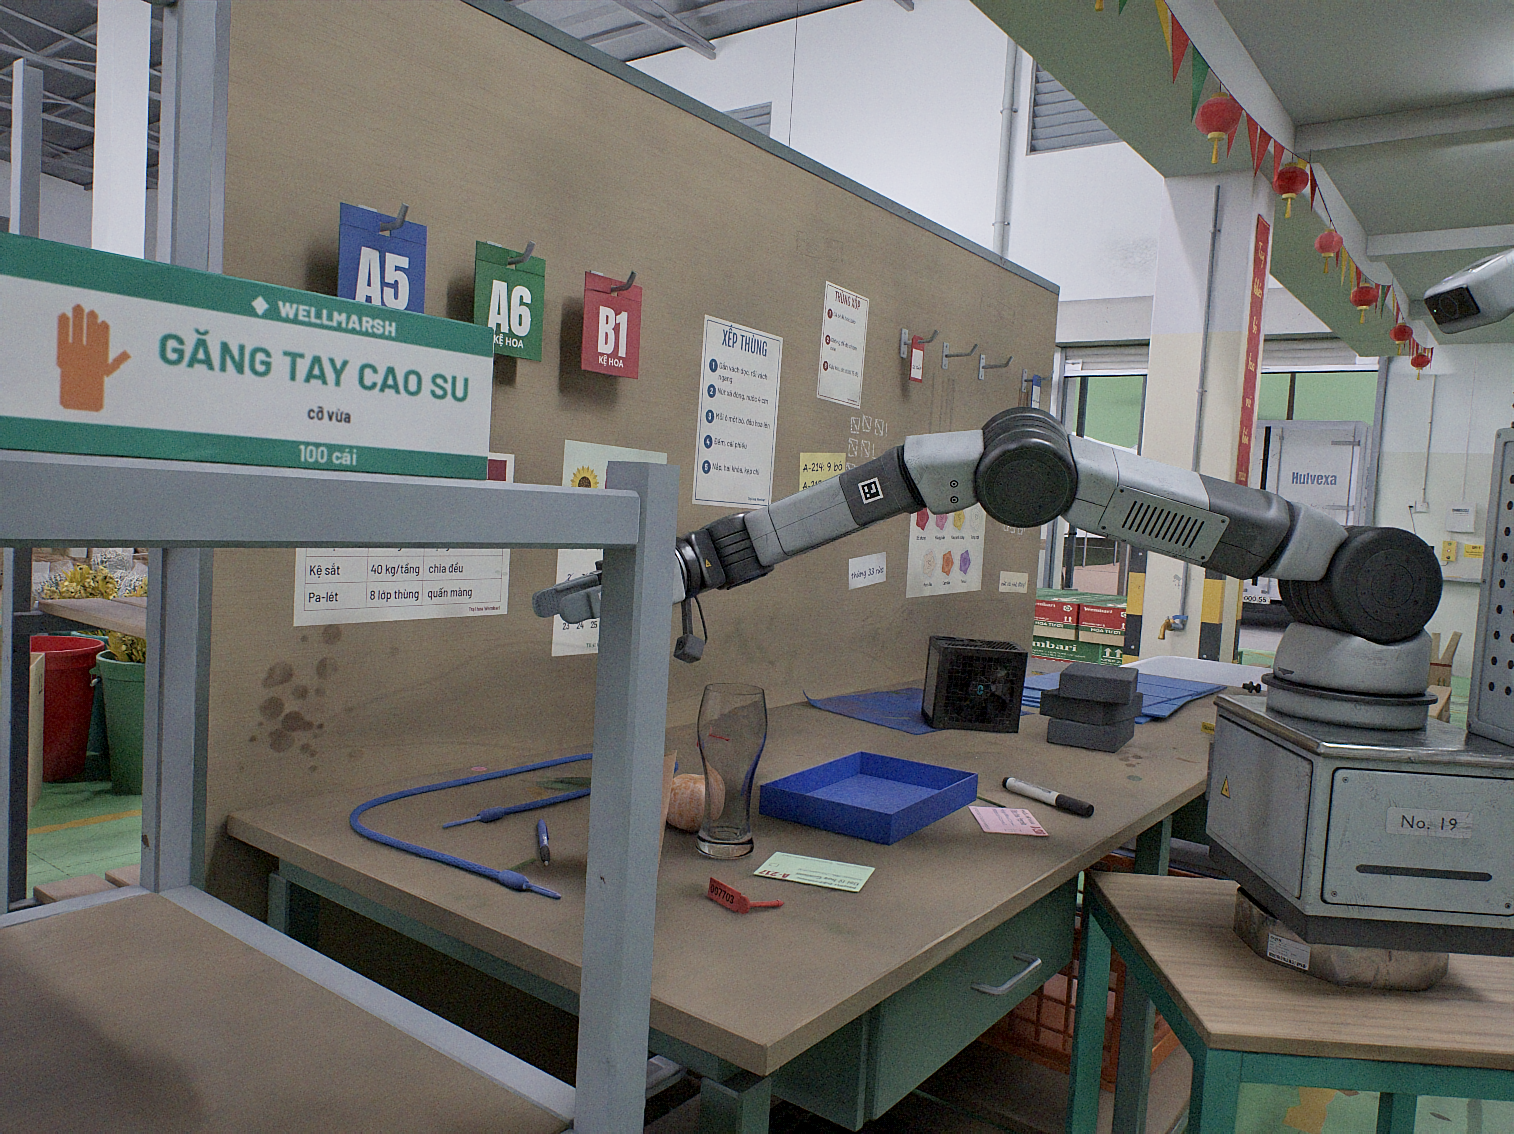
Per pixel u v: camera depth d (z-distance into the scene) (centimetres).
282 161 114.8
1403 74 417.5
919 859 114.3
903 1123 164.3
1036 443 105.7
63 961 75.7
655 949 87.6
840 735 173.8
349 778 127.6
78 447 39.4
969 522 251.5
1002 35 1229.5
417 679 134.0
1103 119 424.9
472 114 133.3
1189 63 368.5
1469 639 972.0
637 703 57.1
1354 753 98.0
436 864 103.9
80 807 372.0
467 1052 67.0
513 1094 62.7
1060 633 594.0
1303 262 628.6
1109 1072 188.7
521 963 87.9
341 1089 62.0
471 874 101.8
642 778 58.0
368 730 129.1
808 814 123.7
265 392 44.3
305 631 121.5
